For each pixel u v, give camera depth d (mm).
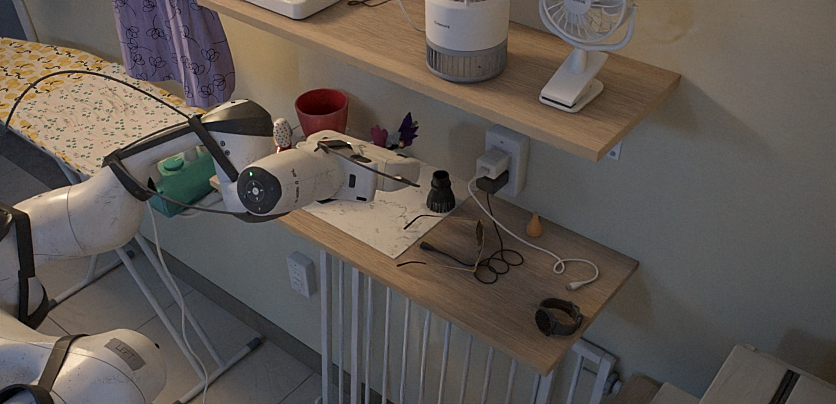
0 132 3454
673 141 1140
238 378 2383
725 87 1043
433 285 1269
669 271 1276
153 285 2707
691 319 1300
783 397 1005
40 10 2319
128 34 1546
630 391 1403
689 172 1150
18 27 3284
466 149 1436
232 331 2534
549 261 1309
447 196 1398
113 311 2613
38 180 3200
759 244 1138
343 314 1976
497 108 1013
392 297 1884
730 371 1036
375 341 2058
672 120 1122
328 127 1522
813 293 1123
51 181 3186
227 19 1713
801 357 1196
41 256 1115
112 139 1793
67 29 2267
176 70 1590
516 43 1153
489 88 1053
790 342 1194
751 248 1150
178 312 2604
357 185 1154
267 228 2115
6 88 1986
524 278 1278
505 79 1071
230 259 2382
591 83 1017
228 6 1272
